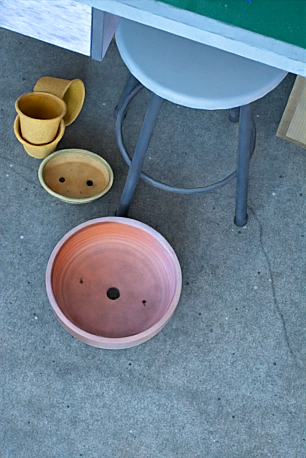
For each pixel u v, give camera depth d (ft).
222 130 7.152
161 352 6.473
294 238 6.852
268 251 6.802
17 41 7.339
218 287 6.675
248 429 6.310
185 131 7.129
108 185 6.779
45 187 6.744
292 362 6.502
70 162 6.940
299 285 6.718
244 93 5.357
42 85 6.938
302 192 6.995
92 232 6.556
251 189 6.980
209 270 6.720
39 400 6.299
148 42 5.447
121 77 7.273
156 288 6.561
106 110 7.157
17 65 7.258
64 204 6.845
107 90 7.223
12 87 7.183
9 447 6.172
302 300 6.676
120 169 6.977
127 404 6.324
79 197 6.839
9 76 7.217
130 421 6.283
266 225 6.878
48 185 6.859
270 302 6.656
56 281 6.484
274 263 6.769
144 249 6.631
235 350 6.510
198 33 4.541
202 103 5.336
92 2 4.604
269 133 7.166
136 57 5.404
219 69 5.407
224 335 6.545
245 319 6.598
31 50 7.316
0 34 7.354
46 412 6.272
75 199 6.722
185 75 5.378
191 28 4.527
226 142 7.115
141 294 6.550
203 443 6.257
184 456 6.217
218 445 6.258
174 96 5.339
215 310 6.610
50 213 6.812
